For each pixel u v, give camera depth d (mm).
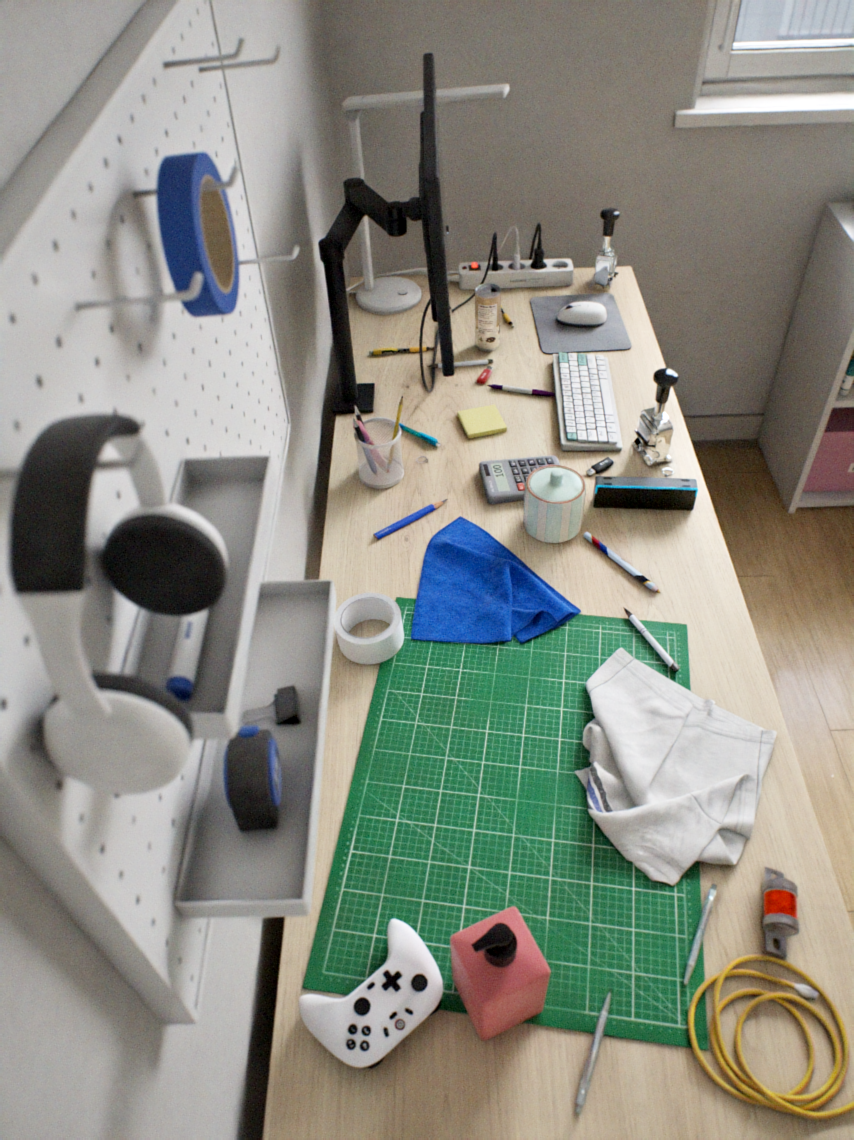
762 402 2676
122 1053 610
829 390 2229
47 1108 496
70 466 389
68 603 381
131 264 606
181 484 698
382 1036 929
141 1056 647
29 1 515
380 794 1160
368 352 1877
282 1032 967
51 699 446
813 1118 883
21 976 473
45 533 379
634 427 1666
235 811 687
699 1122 890
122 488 578
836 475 2487
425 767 1184
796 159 2141
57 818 467
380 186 2191
